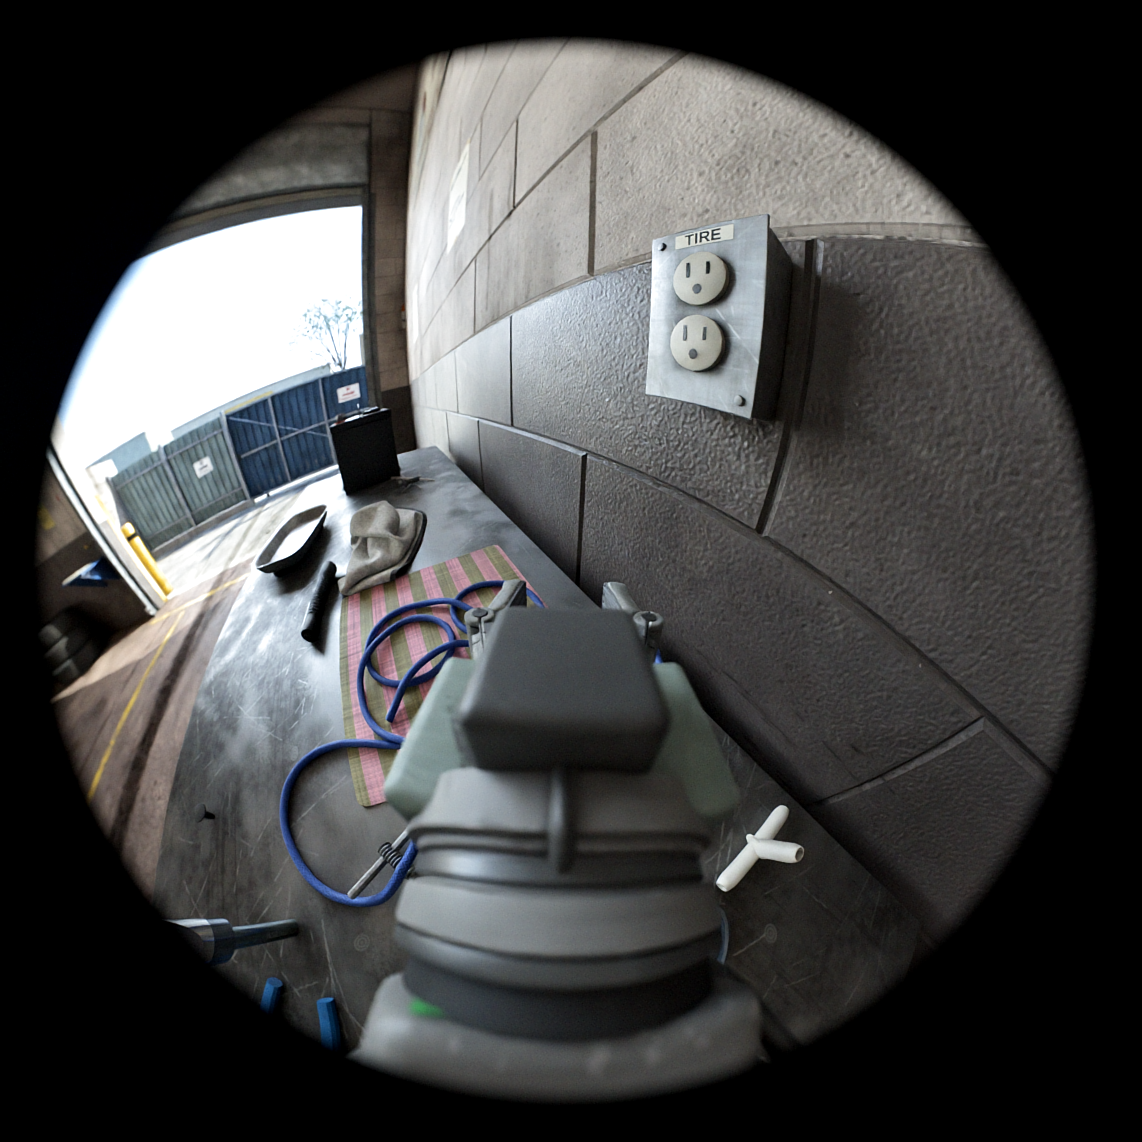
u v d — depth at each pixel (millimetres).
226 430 2315
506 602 144
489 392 461
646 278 135
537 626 57
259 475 3311
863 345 57
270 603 278
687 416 174
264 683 181
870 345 54
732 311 80
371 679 217
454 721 55
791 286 68
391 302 1449
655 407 195
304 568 351
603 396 237
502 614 62
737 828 122
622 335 185
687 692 66
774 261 54
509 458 472
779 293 67
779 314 75
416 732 51
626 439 236
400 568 335
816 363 83
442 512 491
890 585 85
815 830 100
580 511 342
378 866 86
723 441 159
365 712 183
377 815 123
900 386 51
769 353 86
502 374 393
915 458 58
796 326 80
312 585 318
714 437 163
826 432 96
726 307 81
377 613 285
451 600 289
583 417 273
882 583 89
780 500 138
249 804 85
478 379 490
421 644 257
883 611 90
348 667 222
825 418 94
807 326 77
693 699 63
